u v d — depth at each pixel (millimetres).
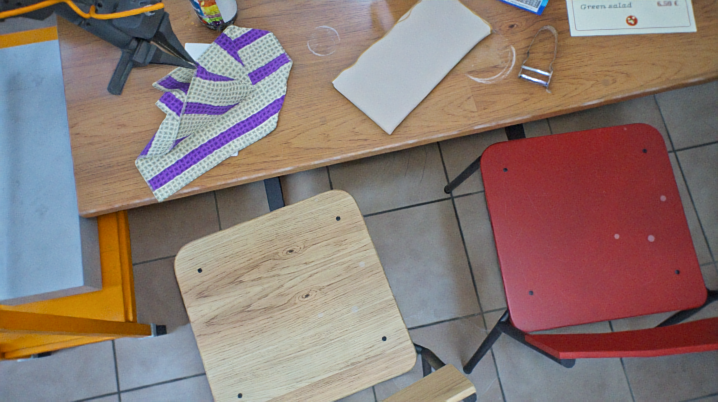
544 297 1179
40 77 1449
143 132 957
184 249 1209
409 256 1660
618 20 995
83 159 947
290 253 1205
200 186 935
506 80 972
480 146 1735
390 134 952
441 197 1699
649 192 1228
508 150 1253
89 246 1394
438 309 1624
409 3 1008
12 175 1390
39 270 1336
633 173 1238
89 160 946
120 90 769
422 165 1722
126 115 964
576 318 1169
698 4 1002
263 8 1008
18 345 1396
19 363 1600
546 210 1221
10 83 1446
